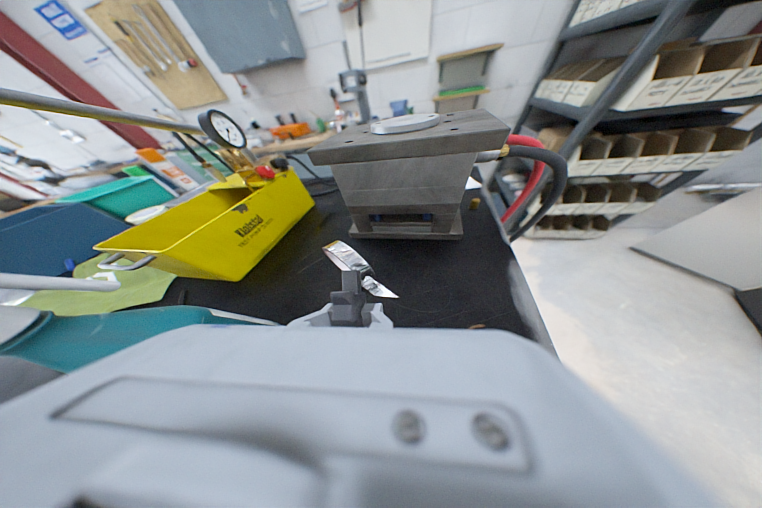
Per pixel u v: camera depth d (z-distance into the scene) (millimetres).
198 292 328
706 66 600
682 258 1010
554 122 1255
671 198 1513
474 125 192
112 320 112
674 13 492
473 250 310
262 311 277
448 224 298
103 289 120
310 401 51
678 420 646
